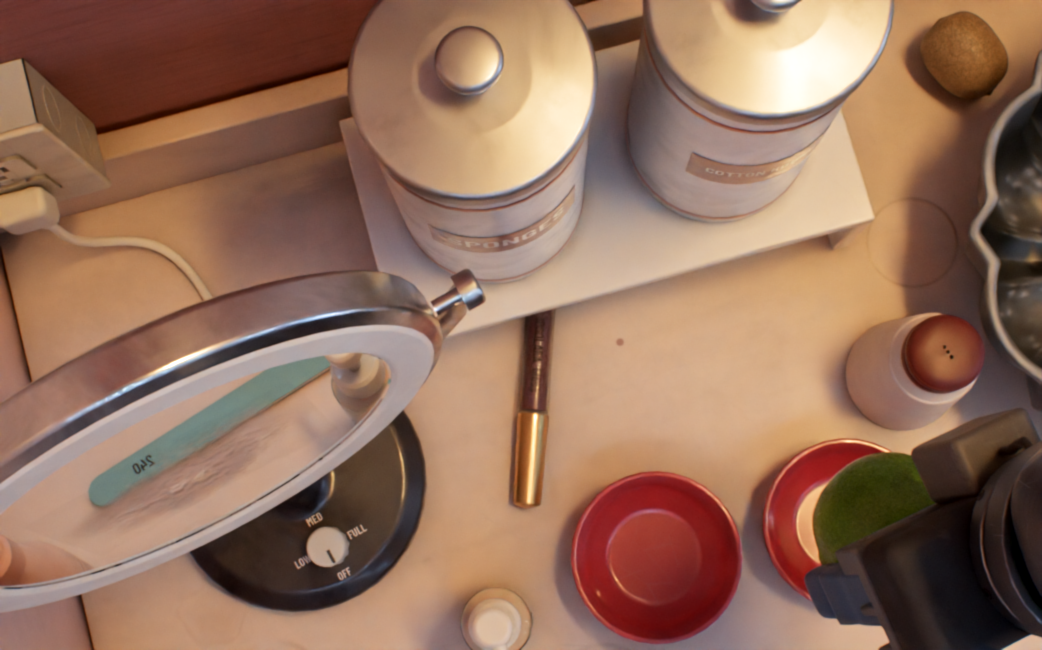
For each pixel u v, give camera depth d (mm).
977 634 535
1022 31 938
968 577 538
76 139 793
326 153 936
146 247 923
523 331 921
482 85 611
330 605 887
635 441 911
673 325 919
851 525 649
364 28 640
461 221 685
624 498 893
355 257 928
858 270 921
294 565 883
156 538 661
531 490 893
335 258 928
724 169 728
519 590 901
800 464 886
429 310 600
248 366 530
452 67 612
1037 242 911
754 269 923
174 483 606
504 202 652
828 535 657
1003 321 902
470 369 918
